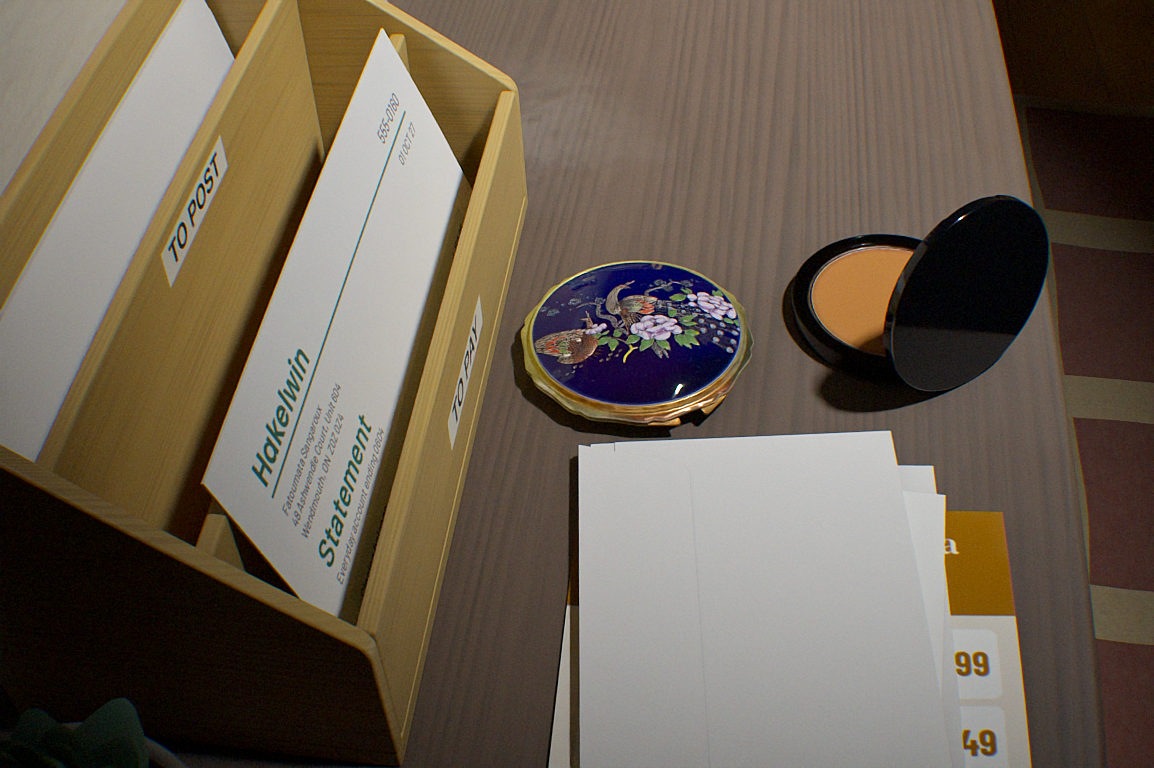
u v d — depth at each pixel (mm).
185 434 452
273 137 520
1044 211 1818
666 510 472
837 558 454
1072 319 1675
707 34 684
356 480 444
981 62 660
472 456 504
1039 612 444
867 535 460
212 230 466
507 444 507
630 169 613
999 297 498
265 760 422
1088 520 1463
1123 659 1339
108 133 463
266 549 391
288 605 370
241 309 498
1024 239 489
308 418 425
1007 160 607
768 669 426
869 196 593
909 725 409
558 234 585
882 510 467
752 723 413
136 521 357
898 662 425
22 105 467
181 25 515
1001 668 428
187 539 457
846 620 437
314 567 412
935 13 692
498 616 456
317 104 569
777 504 472
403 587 411
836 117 633
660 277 539
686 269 548
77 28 502
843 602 442
